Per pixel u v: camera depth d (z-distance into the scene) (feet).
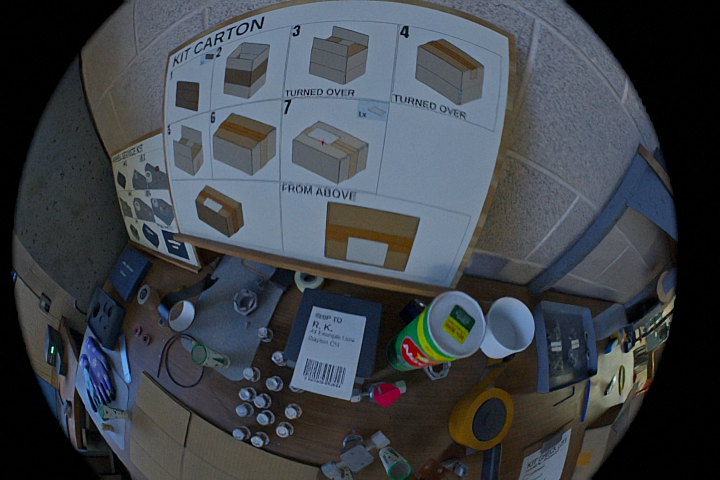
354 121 0.500
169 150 0.624
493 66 0.299
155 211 1.055
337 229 0.695
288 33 0.352
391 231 0.661
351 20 0.313
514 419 0.646
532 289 1.145
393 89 0.428
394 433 0.728
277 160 0.600
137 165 0.867
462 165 0.499
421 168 0.535
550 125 0.408
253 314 1.089
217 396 0.783
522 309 0.781
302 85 0.457
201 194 0.721
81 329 1.446
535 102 0.377
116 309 0.849
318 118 0.510
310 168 0.598
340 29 0.337
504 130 0.403
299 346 0.790
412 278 0.743
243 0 0.250
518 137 0.532
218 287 1.177
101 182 0.930
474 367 0.911
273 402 0.814
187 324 0.982
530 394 0.719
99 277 1.067
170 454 0.429
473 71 0.333
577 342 0.780
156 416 0.567
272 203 0.687
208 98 0.491
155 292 1.063
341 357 0.767
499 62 0.282
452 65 0.343
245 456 0.579
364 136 0.519
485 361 0.924
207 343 0.950
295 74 0.438
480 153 0.464
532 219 0.806
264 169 0.623
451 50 0.314
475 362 0.929
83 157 0.561
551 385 0.699
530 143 0.522
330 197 0.639
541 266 1.066
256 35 0.352
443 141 0.477
